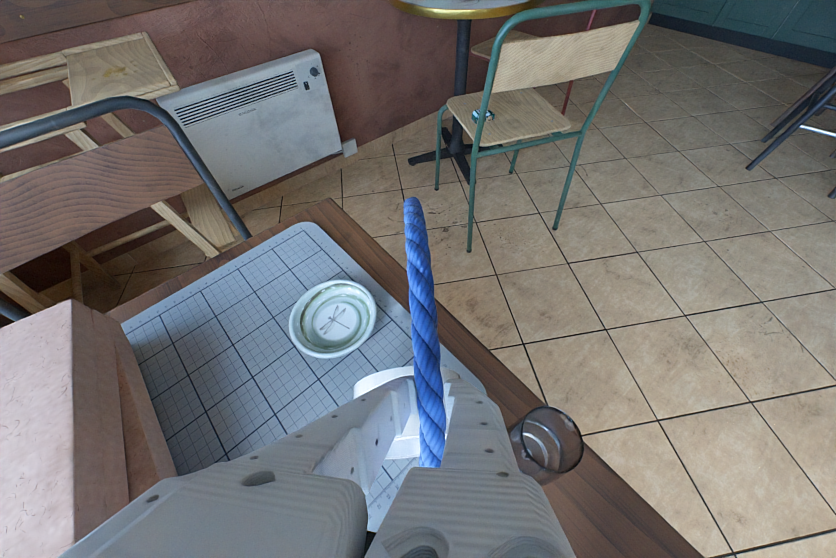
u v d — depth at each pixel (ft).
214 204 3.849
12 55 2.931
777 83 7.170
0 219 1.778
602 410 3.291
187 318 1.285
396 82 5.553
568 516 0.878
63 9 2.923
